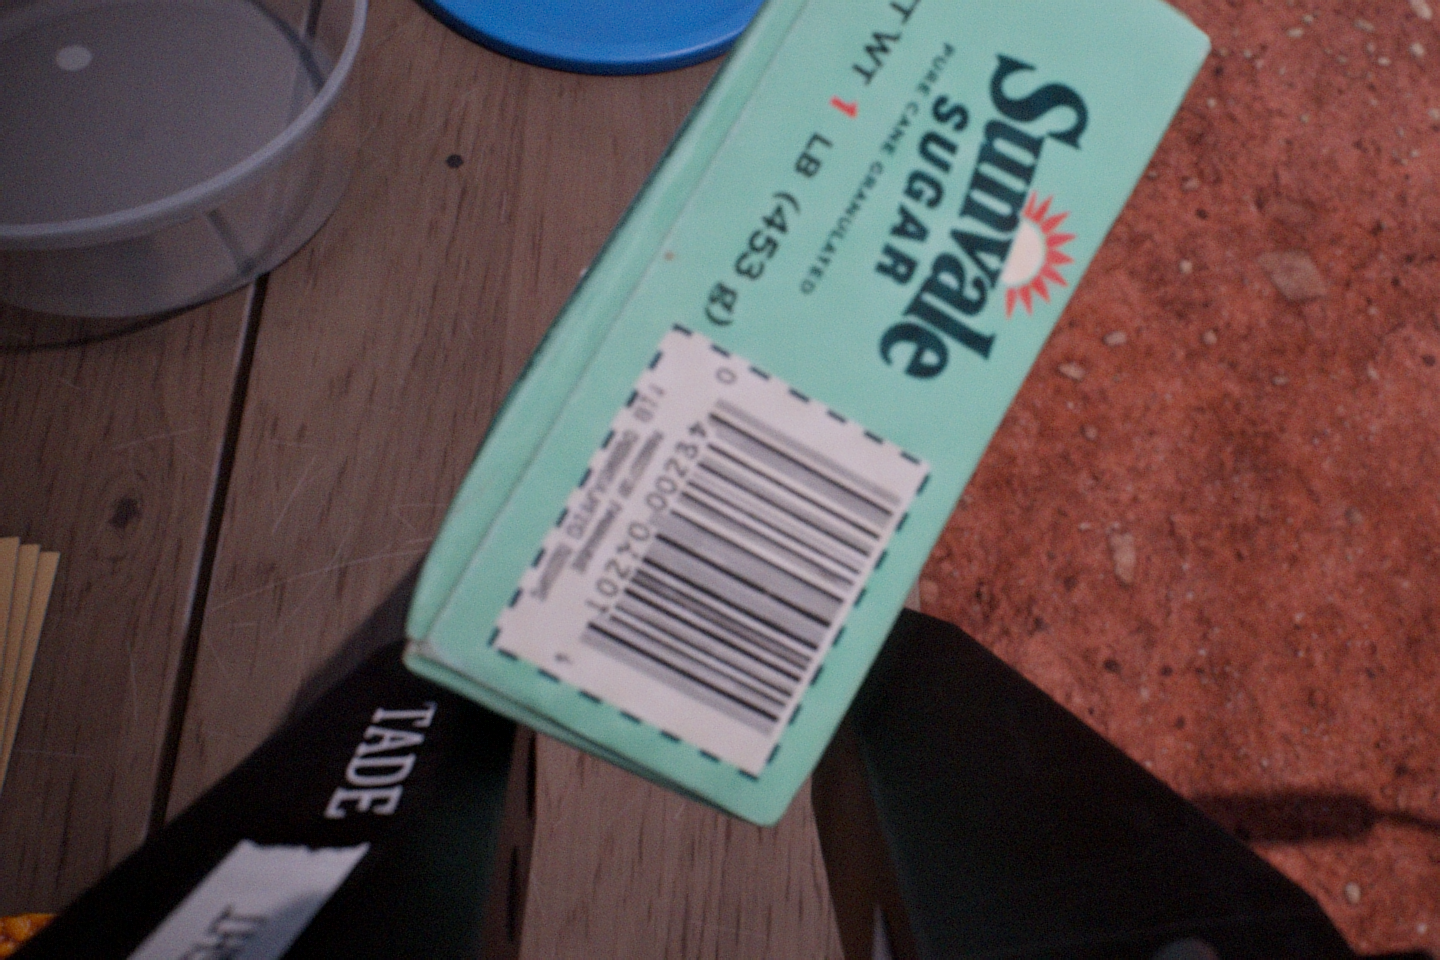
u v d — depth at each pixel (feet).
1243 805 3.986
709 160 0.405
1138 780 0.411
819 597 0.408
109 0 1.550
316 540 1.330
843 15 0.412
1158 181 5.023
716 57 1.716
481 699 0.393
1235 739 4.072
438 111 1.586
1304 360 4.788
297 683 1.266
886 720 0.431
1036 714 0.444
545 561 0.393
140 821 1.184
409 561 1.341
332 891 0.331
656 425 0.399
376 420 1.399
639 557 0.397
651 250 0.401
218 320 1.408
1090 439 4.434
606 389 0.396
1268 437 4.604
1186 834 0.385
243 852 0.341
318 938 0.315
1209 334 4.732
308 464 1.362
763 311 0.405
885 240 0.413
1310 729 4.145
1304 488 4.545
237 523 1.320
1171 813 0.395
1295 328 4.846
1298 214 5.086
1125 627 4.158
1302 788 4.054
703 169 0.404
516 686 0.391
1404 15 5.755
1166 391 4.592
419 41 1.625
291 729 0.400
